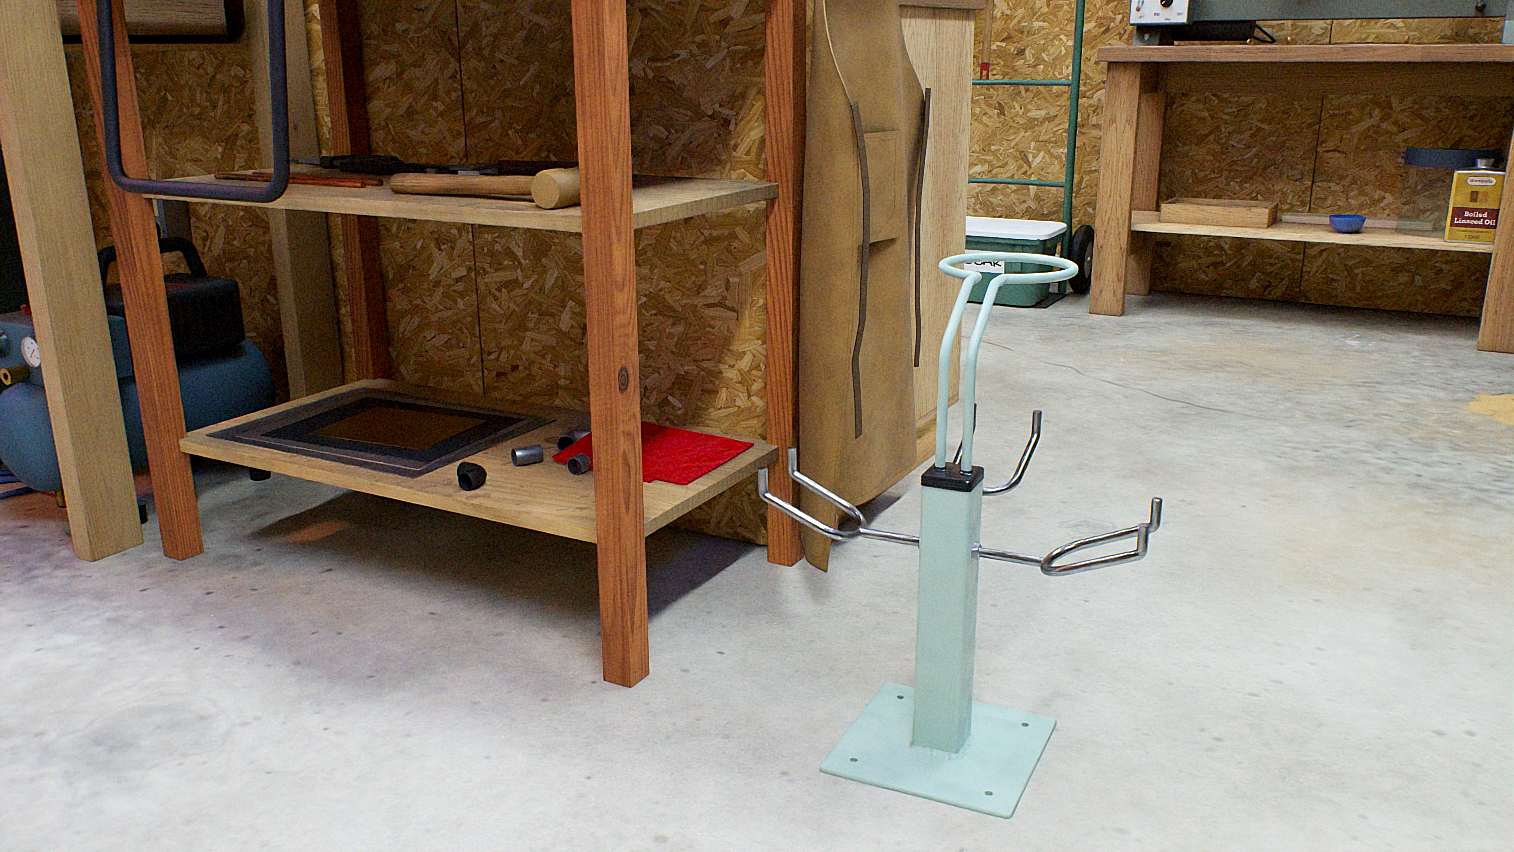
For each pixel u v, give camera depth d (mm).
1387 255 3407
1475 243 2985
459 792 1255
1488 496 2046
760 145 1686
